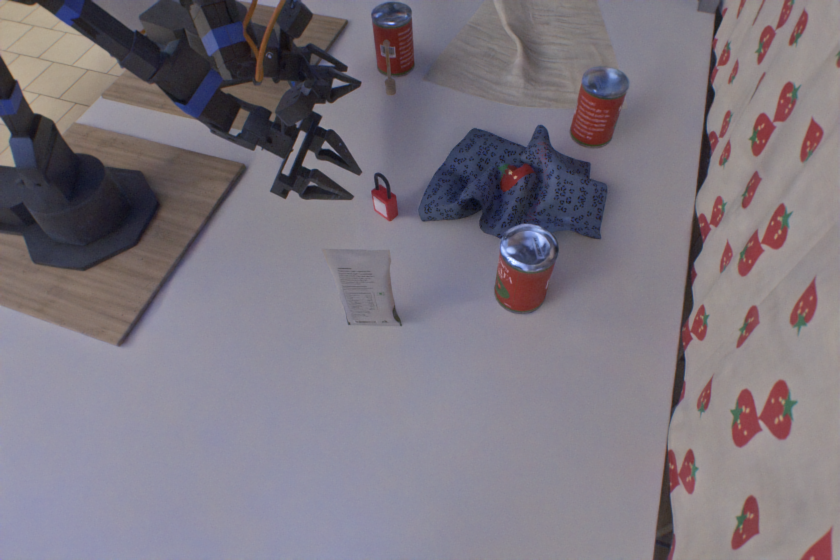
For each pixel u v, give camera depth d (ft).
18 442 2.308
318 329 2.561
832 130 1.568
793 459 1.343
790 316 1.473
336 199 2.724
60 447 2.291
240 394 2.398
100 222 2.750
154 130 3.334
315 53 3.100
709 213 2.702
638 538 2.040
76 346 2.549
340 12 3.947
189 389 2.417
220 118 2.472
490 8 3.909
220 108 2.464
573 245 2.774
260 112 2.509
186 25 3.399
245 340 2.541
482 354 2.467
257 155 3.189
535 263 2.299
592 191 2.795
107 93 3.490
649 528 2.057
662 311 2.555
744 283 1.937
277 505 2.143
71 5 1.991
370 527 2.091
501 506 2.117
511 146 3.043
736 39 3.110
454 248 2.787
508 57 3.601
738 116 2.687
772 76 2.205
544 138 2.898
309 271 2.738
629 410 2.306
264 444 2.276
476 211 2.874
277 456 2.247
